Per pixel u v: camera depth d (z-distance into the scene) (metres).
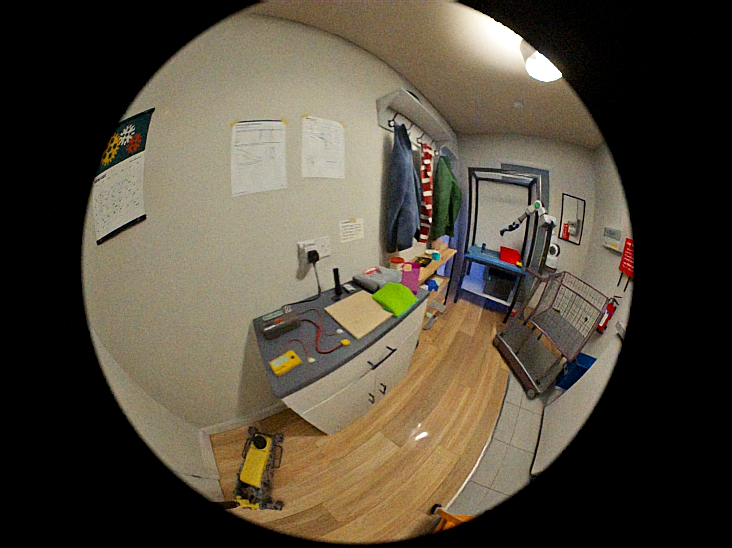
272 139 0.388
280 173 0.460
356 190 0.704
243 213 0.418
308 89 0.365
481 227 1.715
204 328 0.371
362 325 0.477
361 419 0.686
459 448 0.331
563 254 0.760
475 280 1.843
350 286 0.704
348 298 0.629
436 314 1.657
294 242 0.578
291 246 0.574
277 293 0.577
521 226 1.205
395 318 0.510
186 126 0.145
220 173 0.315
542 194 0.862
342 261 0.762
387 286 0.627
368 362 0.453
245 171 0.373
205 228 0.334
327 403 0.388
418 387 0.874
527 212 0.802
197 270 0.338
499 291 1.333
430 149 0.892
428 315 1.326
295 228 0.566
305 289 0.663
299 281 0.634
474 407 0.566
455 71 0.388
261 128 0.343
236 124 0.275
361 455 0.433
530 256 0.896
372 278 0.685
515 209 1.217
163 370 0.186
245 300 0.488
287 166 0.468
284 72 0.258
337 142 0.558
